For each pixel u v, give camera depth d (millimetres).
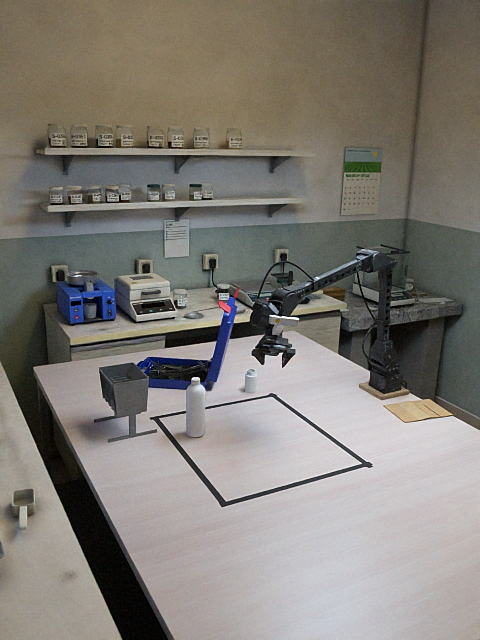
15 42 2756
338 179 3824
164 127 3204
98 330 2759
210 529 1547
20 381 3207
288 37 3397
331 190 3821
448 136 3771
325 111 3644
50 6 2782
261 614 1271
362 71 3691
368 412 2236
